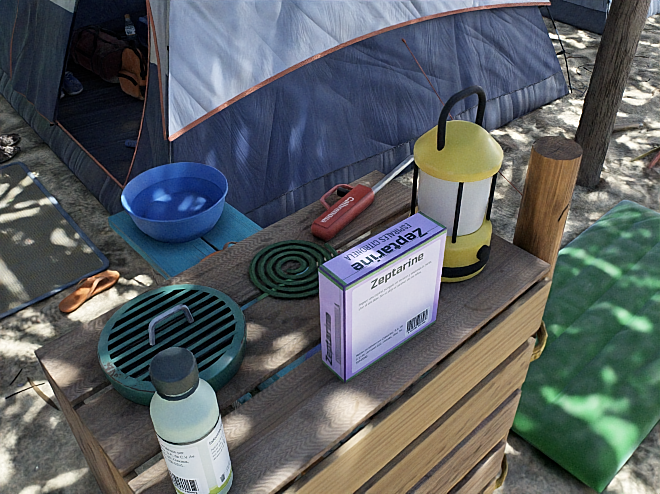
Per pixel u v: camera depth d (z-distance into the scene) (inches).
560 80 132.31
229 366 23.16
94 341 25.44
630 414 66.94
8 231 98.50
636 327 76.95
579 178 104.58
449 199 25.49
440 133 24.11
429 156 24.84
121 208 98.75
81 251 94.35
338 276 20.96
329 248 29.58
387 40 104.94
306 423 22.28
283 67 91.27
